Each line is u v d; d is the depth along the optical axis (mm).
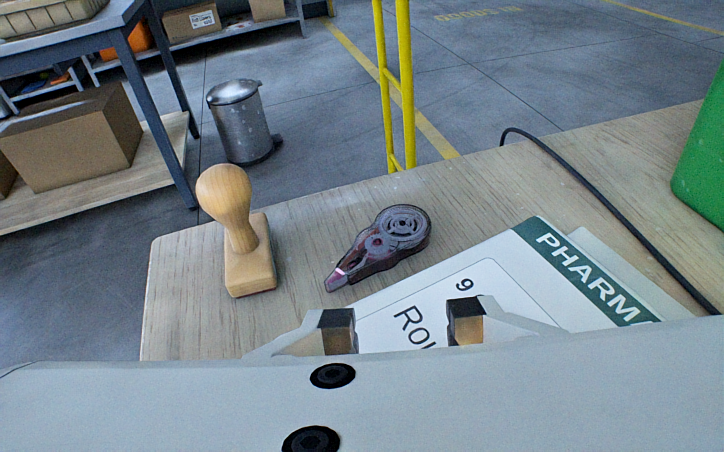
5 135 1542
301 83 2684
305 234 287
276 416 62
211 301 251
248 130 1874
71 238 1748
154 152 1852
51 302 1464
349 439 55
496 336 107
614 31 3000
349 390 67
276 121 2313
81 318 1390
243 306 246
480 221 278
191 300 253
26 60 1204
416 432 55
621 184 290
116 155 1720
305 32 3411
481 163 326
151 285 266
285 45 3359
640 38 2851
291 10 3514
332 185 1802
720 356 61
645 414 51
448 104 2249
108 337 1316
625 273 218
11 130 1574
